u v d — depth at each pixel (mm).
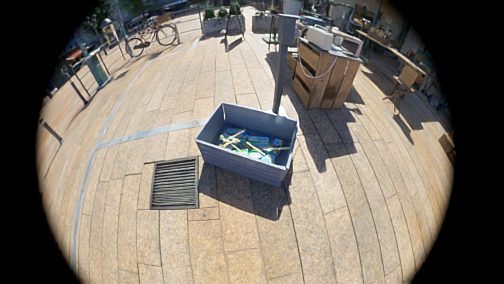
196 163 1082
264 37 2704
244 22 3120
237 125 1209
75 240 609
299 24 1053
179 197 987
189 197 988
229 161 934
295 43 2508
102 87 2264
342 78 1056
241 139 1105
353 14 2803
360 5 2334
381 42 1419
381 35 1397
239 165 926
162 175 1034
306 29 1084
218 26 3125
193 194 954
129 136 1272
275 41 2527
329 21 826
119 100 1732
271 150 1031
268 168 809
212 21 2961
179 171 1101
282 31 693
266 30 3385
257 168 863
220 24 3082
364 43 3258
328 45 811
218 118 1088
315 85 1124
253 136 1120
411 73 933
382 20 2638
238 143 1086
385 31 3006
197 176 1025
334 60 907
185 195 949
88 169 1053
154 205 945
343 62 915
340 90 1175
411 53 1887
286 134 1078
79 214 765
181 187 1029
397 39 3101
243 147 1128
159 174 1036
